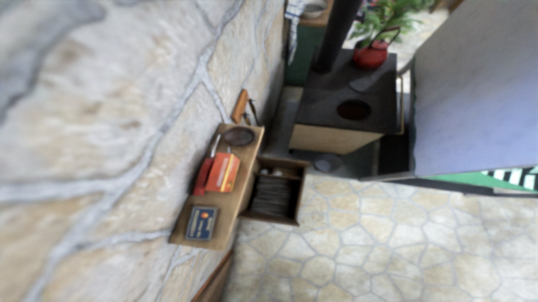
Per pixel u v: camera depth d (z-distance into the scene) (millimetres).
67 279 223
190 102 384
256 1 600
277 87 1650
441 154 805
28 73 150
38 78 157
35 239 182
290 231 1462
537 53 558
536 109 524
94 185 226
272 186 1379
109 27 199
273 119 1857
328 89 1019
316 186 1597
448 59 928
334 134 1074
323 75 1058
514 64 612
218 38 429
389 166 1424
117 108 230
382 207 1527
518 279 1333
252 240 1439
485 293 1302
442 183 1371
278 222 1032
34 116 160
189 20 315
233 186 484
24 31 142
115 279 301
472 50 794
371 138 1058
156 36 259
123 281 321
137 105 256
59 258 210
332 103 984
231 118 660
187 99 372
